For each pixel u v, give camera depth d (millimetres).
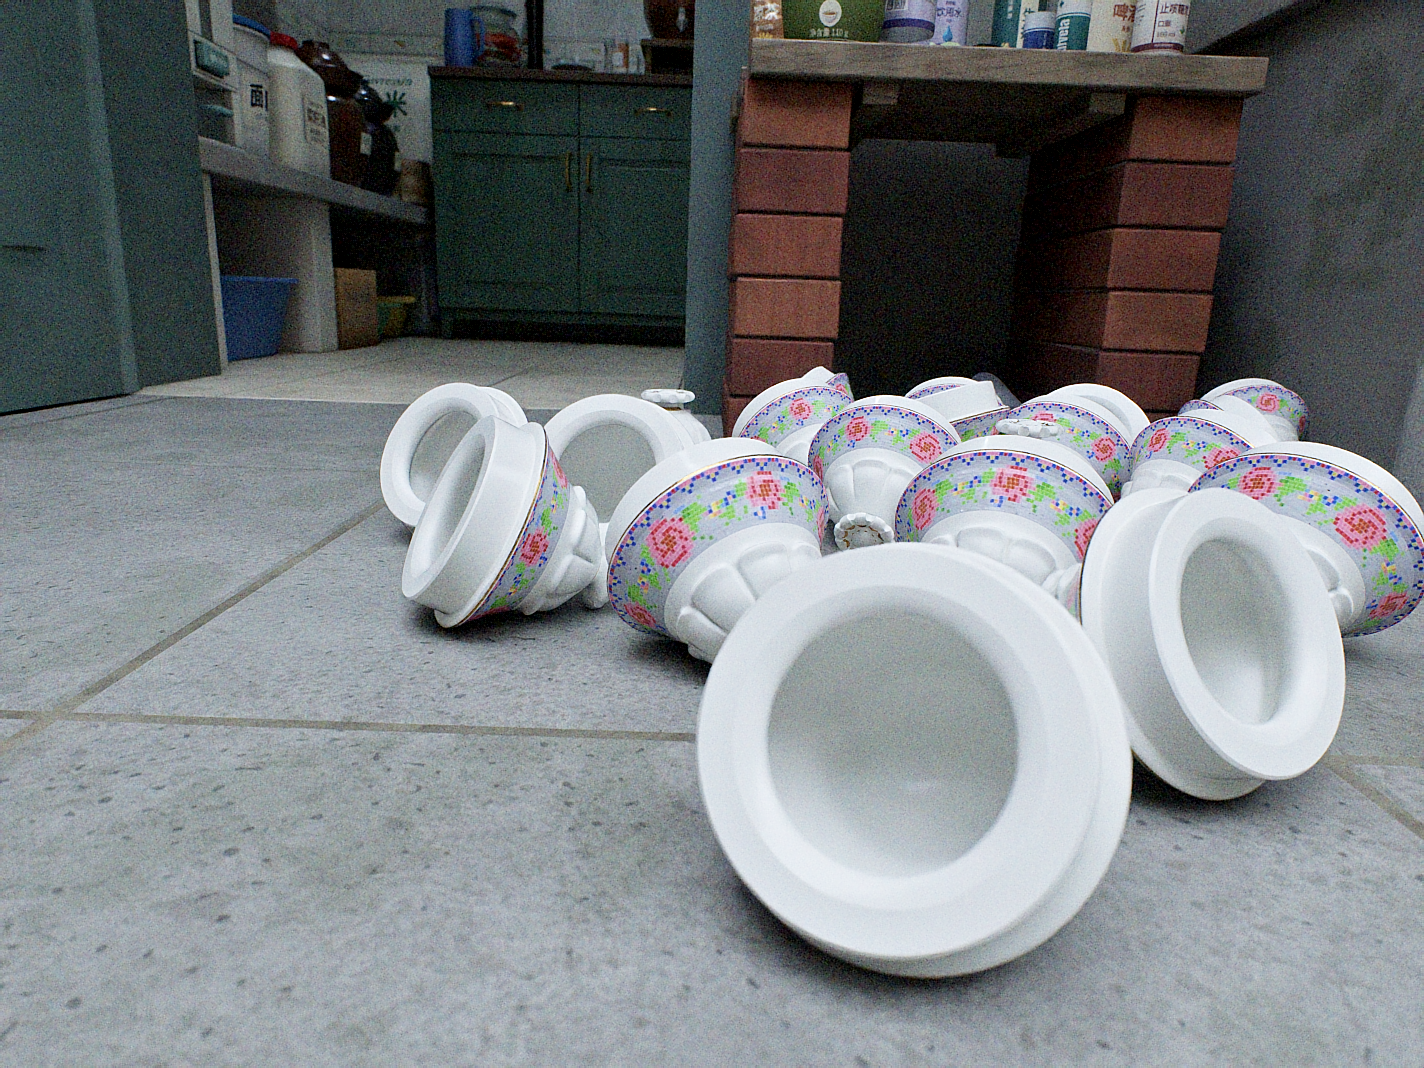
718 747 244
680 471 397
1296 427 882
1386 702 414
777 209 937
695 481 385
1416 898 274
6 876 260
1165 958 244
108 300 1242
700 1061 206
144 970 227
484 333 3355
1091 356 993
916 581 234
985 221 1262
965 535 428
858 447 606
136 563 546
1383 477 431
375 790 311
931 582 233
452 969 231
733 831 236
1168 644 292
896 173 1246
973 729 290
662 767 333
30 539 587
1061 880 218
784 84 907
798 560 389
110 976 224
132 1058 201
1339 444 862
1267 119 992
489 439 439
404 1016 215
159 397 1292
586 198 2828
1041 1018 222
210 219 1689
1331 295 881
